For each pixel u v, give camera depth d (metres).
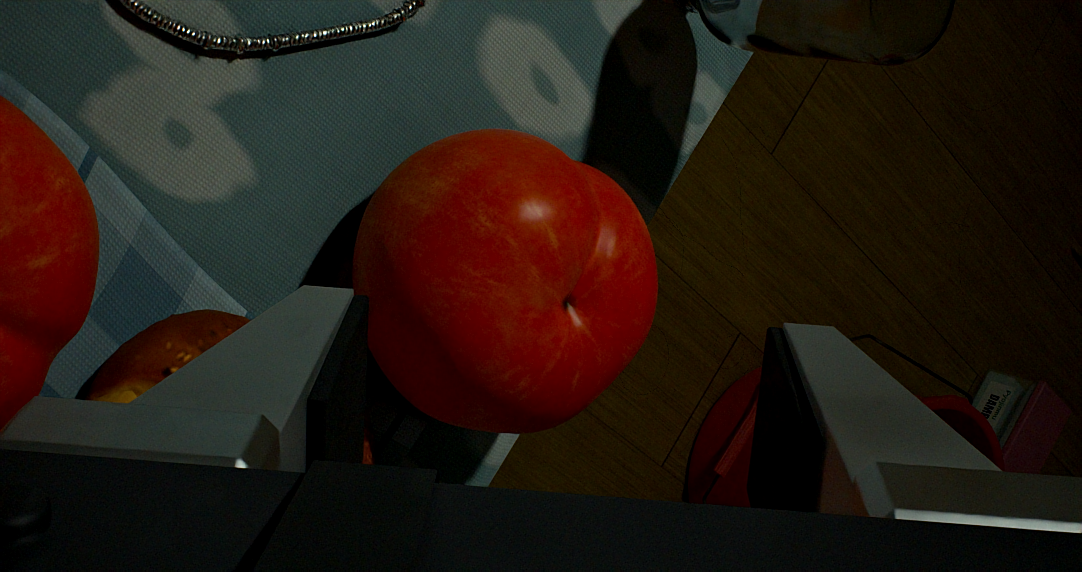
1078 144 2.101
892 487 0.124
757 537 0.107
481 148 0.384
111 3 0.367
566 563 0.102
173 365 0.368
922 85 1.878
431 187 0.378
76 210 0.305
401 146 0.424
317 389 0.152
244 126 0.394
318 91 0.405
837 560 0.105
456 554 0.102
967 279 2.012
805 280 1.822
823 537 0.108
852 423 0.149
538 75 0.448
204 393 0.144
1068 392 2.211
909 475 0.127
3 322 0.295
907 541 0.109
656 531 0.107
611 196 0.393
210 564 0.098
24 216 0.293
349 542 0.097
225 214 0.396
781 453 0.163
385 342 0.385
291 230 0.409
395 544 0.097
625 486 1.711
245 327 0.163
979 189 1.989
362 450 0.185
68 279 0.302
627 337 0.391
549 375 0.379
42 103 0.360
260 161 0.399
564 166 0.384
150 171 0.381
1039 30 1.997
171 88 0.380
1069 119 2.077
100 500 0.105
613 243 0.384
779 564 0.104
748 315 1.775
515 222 0.368
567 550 0.103
